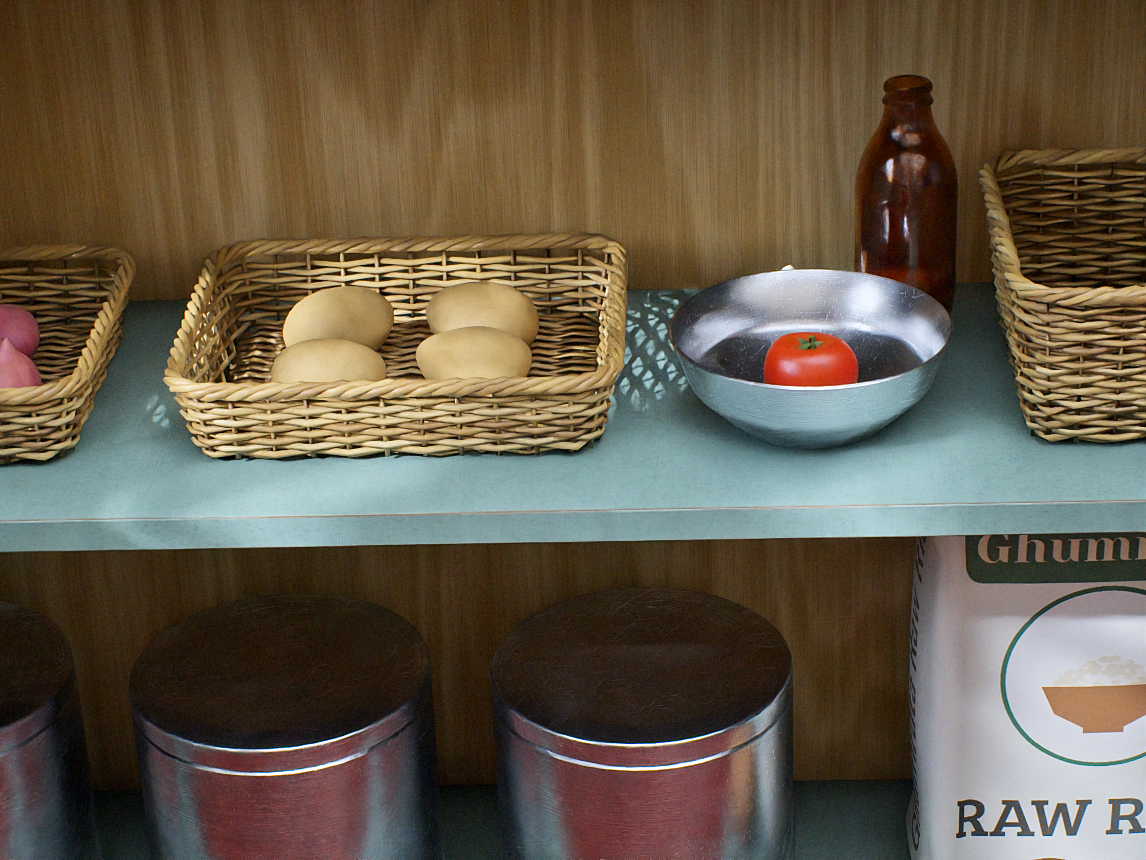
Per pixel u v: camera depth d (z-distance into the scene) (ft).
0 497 5.432
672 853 5.884
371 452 5.497
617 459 5.474
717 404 5.425
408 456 5.520
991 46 5.913
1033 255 5.961
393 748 5.935
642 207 6.107
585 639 6.132
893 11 5.885
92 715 6.761
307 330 5.773
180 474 5.489
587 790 5.834
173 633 6.223
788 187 6.074
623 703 5.895
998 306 5.900
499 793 6.116
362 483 5.426
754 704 5.872
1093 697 5.974
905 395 5.377
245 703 5.953
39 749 6.002
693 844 5.886
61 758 6.083
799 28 5.908
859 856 6.488
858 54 5.930
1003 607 5.893
